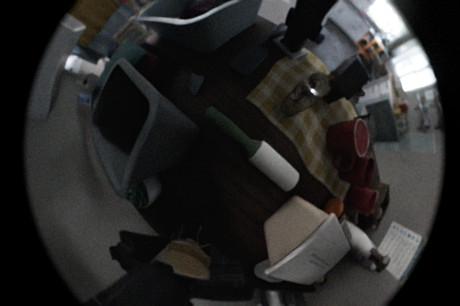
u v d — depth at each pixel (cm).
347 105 22.4
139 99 16.5
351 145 14.6
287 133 23.5
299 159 23.8
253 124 23.9
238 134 20.6
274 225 20.2
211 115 20.4
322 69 22.3
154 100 7.3
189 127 17.1
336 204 19.9
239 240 25.1
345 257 23.6
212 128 24.2
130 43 13.2
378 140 73.9
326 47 111.0
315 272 10.5
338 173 23.2
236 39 23.0
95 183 15.2
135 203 16.6
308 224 13.3
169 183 25.1
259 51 21.1
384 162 28.9
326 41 109.7
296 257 10.4
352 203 20.6
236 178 24.5
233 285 5.3
